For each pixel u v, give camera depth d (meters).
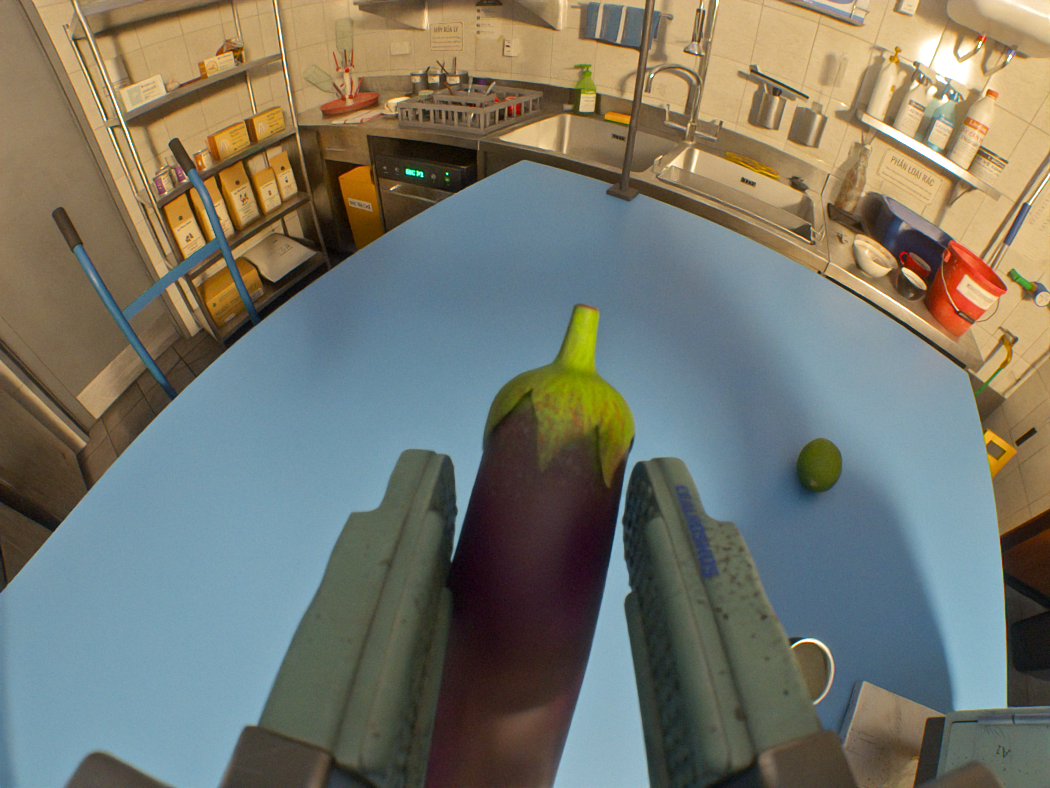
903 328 0.691
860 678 0.292
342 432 0.484
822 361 0.597
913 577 0.358
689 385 0.550
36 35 0.531
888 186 1.018
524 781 0.072
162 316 1.675
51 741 0.177
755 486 0.455
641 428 0.504
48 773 0.157
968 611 0.311
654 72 1.083
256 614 0.335
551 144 1.526
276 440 0.470
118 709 0.225
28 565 0.289
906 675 0.281
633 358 0.576
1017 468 0.898
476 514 0.086
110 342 1.415
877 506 0.429
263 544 0.386
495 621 0.076
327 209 1.926
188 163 0.650
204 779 0.209
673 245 0.776
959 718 0.167
